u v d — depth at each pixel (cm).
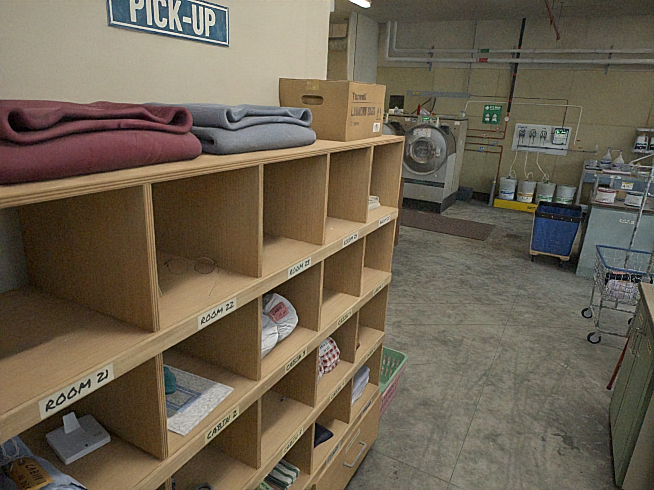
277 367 133.8
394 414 274.3
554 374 324.3
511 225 725.3
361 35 850.6
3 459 82.9
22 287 105.0
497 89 838.2
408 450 246.5
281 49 178.0
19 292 102.4
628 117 753.1
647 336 218.8
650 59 706.5
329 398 172.8
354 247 178.7
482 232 672.5
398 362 290.8
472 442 254.8
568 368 332.7
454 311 414.5
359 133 164.3
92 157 73.5
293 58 186.3
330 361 184.1
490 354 346.0
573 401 295.4
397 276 490.0
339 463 195.4
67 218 92.8
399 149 194.8
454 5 715.0
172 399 116.9
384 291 215.7
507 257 570.5
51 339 84.3
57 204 93.3
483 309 421.6
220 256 121.5
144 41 123.6
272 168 147.3
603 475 236.6
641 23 715.4
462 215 773.7
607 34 739.7
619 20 727.8
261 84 171.4
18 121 67.4
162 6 125.9
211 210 118.9
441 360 334.4
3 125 62.9
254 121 113.7
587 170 747.0
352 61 839.1
